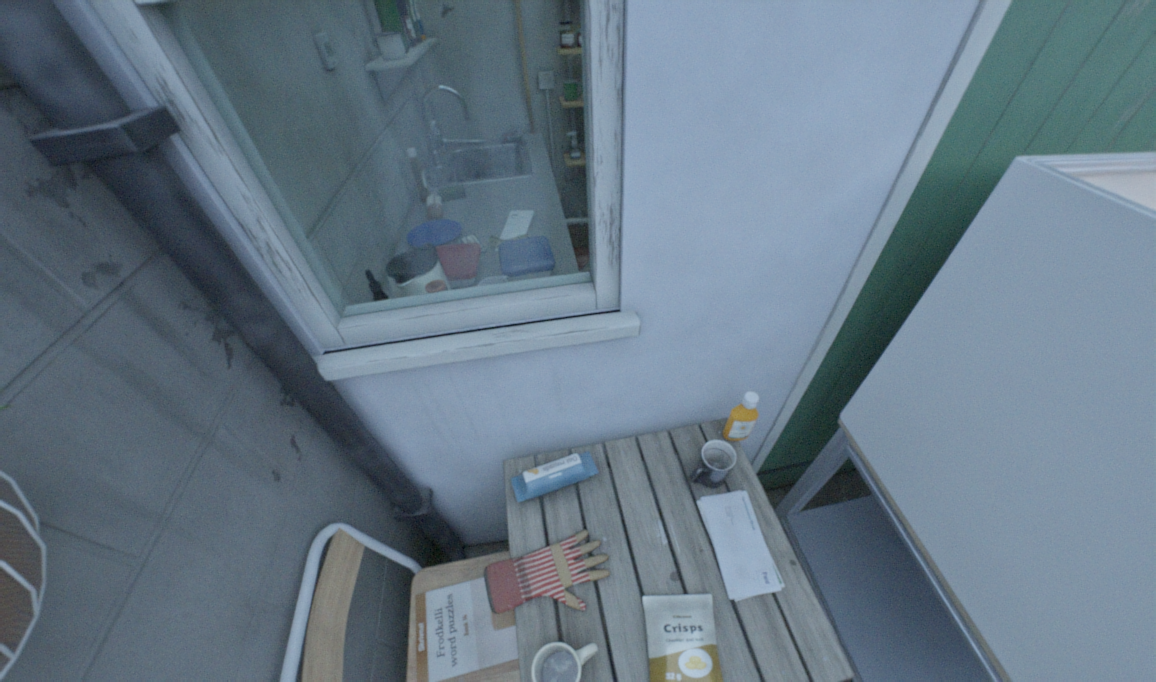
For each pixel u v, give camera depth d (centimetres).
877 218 70.9
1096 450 46.0
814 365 101.1
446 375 81.4
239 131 47.6
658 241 67.1
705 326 84.3
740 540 82.0
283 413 74.2
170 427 49.9
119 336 44.7
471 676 86.6
